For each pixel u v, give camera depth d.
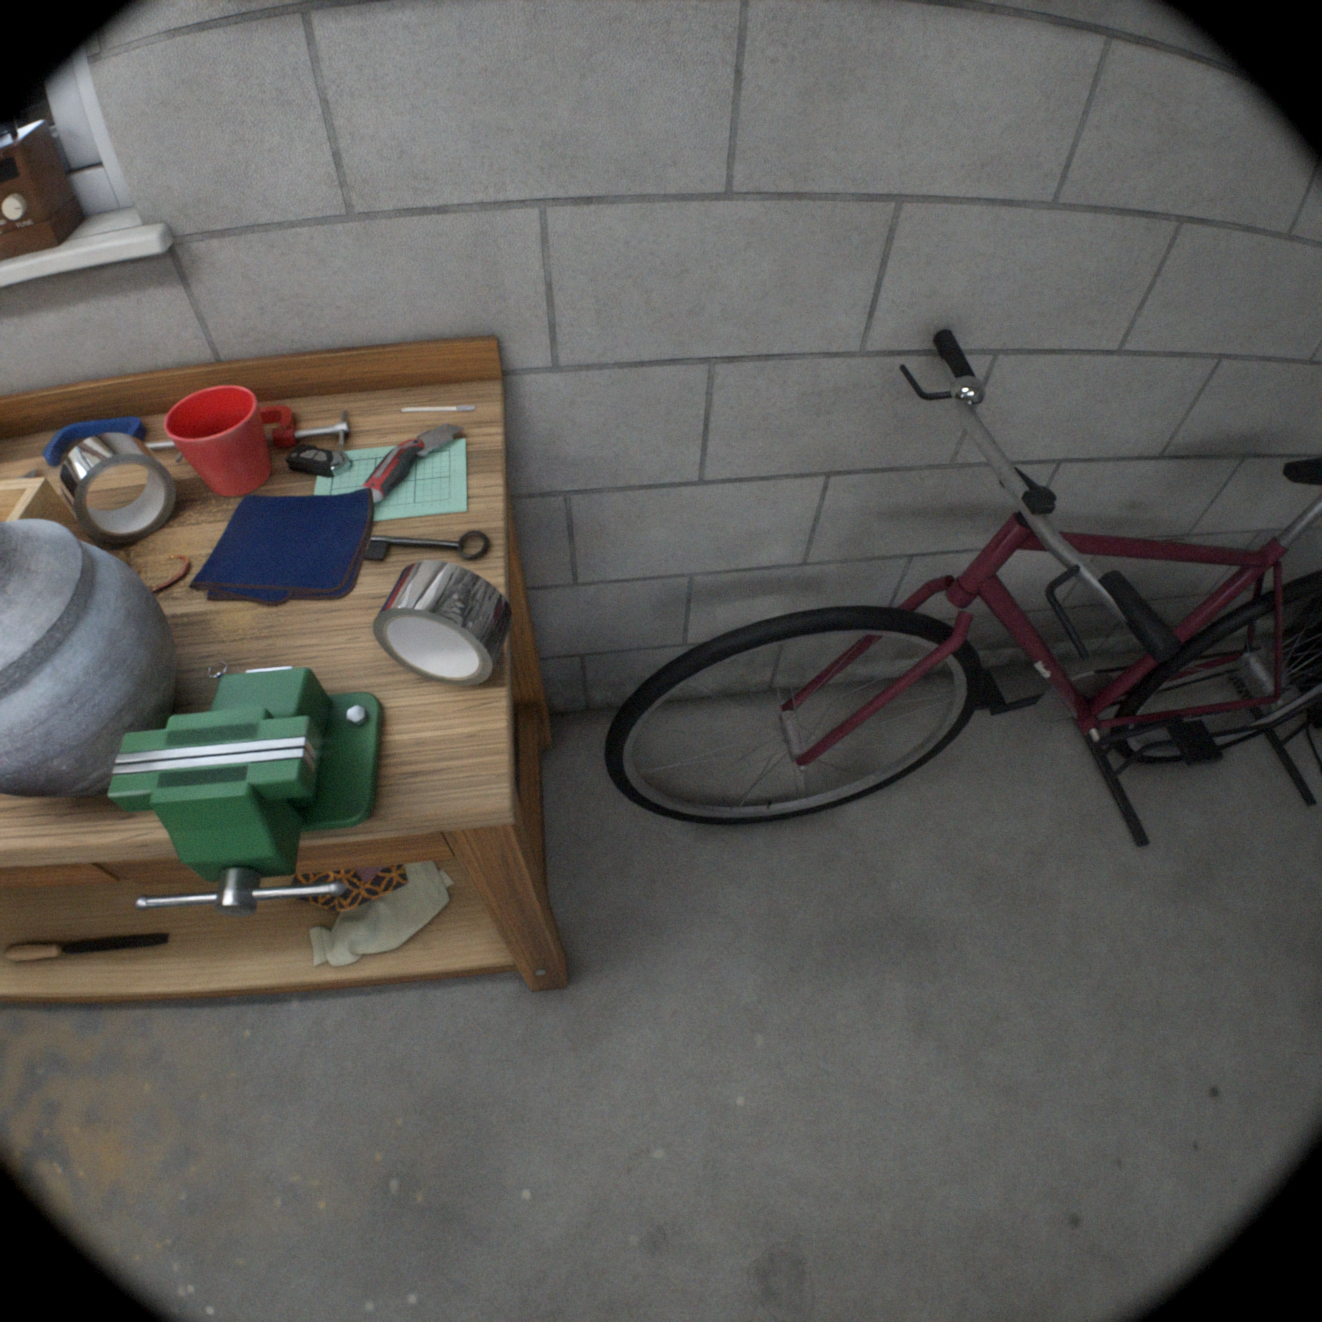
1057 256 0.943
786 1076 1.261
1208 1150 1.154
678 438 1.120
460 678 0.664
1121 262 0.957
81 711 0.493
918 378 1.088
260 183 0.744
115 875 0.719
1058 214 0.893
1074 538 0.961
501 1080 1.247
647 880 1.476
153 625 0.559
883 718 1.723
